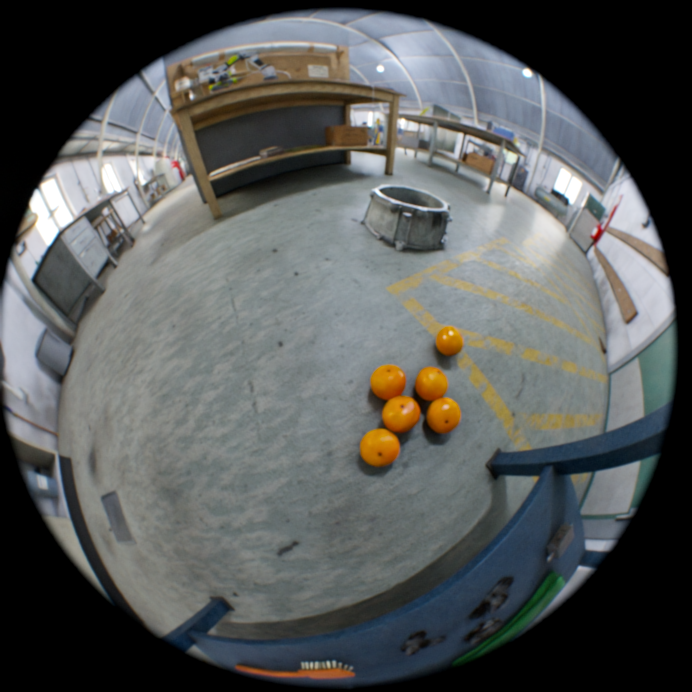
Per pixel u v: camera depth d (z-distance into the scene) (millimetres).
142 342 490
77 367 446
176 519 240
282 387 411
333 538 258
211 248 724
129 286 702
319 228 720
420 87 1942
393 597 163
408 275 566
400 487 305
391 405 333
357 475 323
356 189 994
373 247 639
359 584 194
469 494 276
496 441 324
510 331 461
